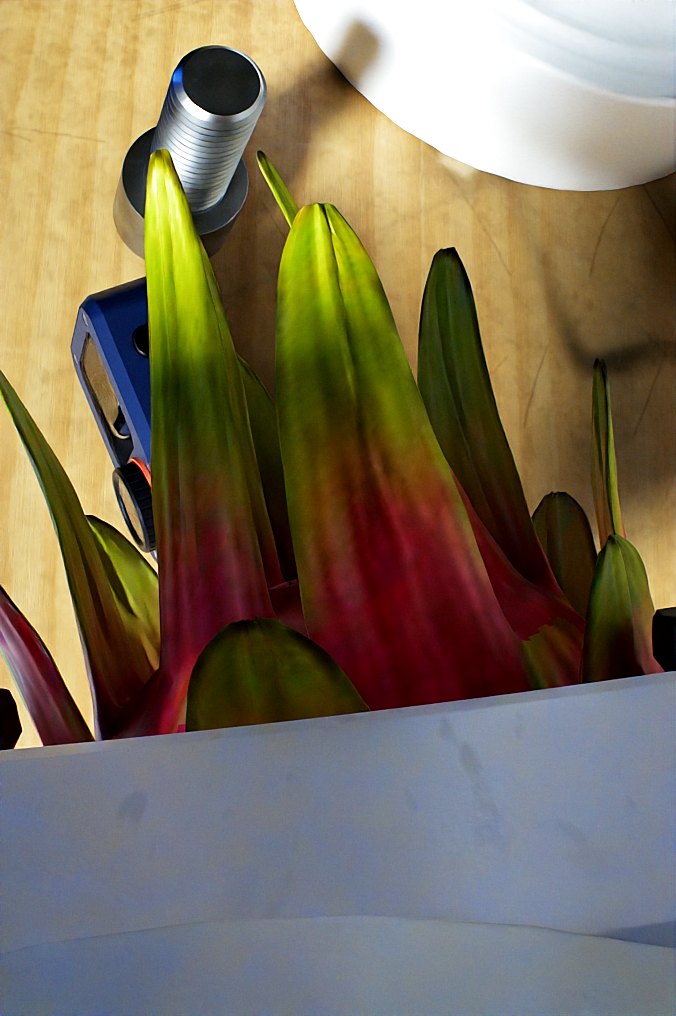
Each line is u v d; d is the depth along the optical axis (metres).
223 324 0.183
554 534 0.204
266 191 0.319
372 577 0.142
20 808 0.078
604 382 0.159
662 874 0.060
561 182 0.337
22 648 0.147
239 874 0.066
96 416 0.289
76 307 0.299
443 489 0.147
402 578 0.142
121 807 0.076
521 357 0.329
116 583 0.199
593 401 0.166
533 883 0.061
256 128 0.322
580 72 0.288
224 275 0.311
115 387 0.259
